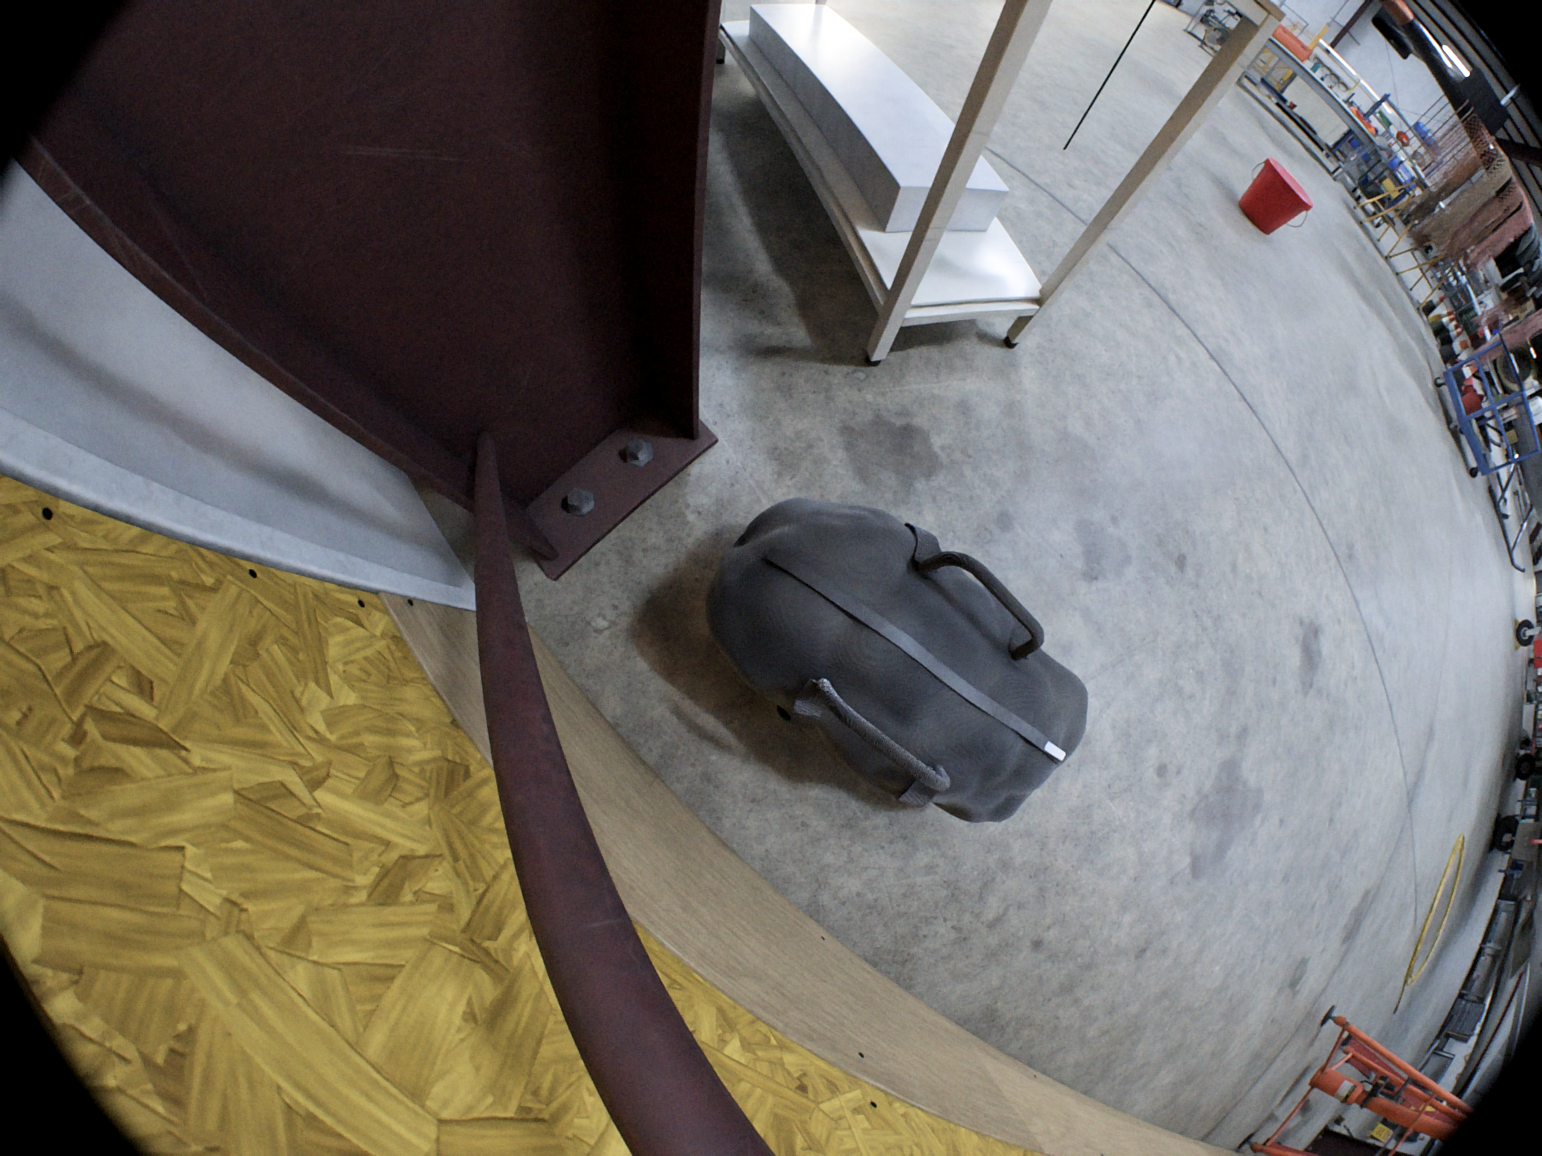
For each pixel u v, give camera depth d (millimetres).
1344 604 832
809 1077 249
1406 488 1019
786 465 741
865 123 607
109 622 68
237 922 66
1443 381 1353
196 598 131
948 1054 436
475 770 293
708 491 723
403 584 374
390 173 190
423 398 377
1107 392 835
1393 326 1402
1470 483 1351
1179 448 833
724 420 746
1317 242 1333
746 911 470
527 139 248
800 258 824
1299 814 706
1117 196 450
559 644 662
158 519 115
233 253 133
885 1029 410
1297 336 1027
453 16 124
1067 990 607
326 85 104
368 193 189
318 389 207
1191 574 779
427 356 345
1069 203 961
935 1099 301
